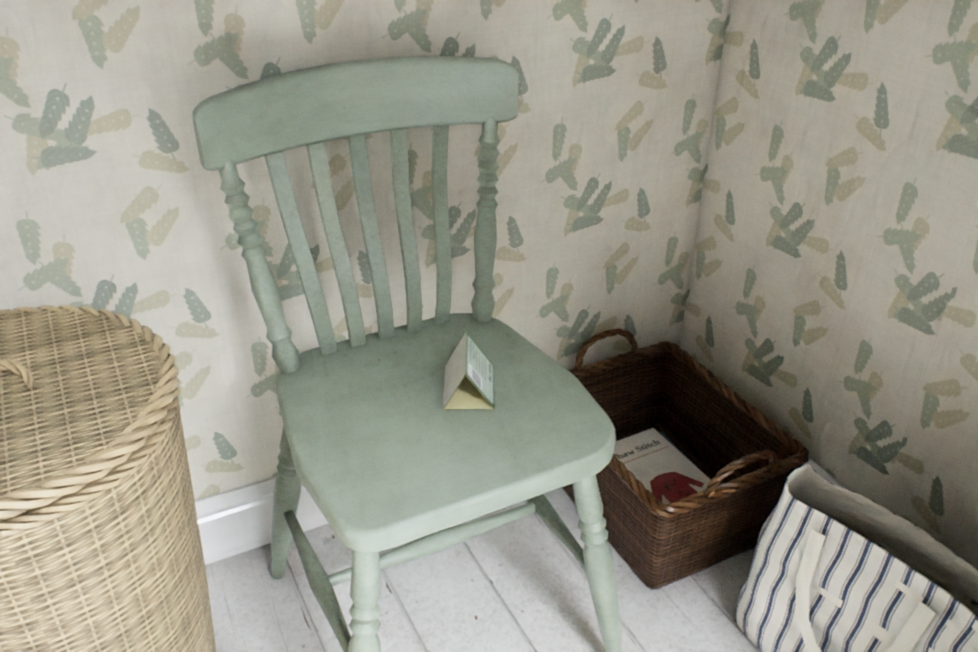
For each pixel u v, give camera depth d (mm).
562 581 1489
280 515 1374
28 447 899
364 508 998
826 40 1312
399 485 1030
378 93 1173
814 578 1239
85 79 1084
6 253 1139
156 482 974
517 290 1563
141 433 922
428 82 1188
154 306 1266
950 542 1328
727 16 1484
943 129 1175
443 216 1277
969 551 1300
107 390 982
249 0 1126
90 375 1006
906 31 1189
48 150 1103
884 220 1296
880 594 1168
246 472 1483
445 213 1278
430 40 1264
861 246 1345
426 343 1286
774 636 1325
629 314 1724
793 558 1258
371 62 1153
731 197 1583
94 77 1087
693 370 1693
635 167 1552
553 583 1485
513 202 1468
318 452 1079
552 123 1428
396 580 1489
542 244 1539
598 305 1673
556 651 1371
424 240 1423
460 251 1466
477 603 1449
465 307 1528
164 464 988
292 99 1117
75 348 1052
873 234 1320
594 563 1220
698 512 1400
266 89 1088
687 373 1721
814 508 1326
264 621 1416
